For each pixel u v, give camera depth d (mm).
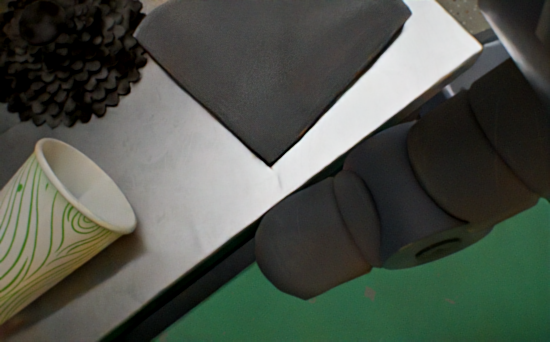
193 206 346
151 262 339
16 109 375
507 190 66
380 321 299
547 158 62
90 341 330
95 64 361
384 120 347
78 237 287
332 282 81
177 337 308
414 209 73
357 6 348
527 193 66
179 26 362
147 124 364
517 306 293
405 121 460
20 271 288
